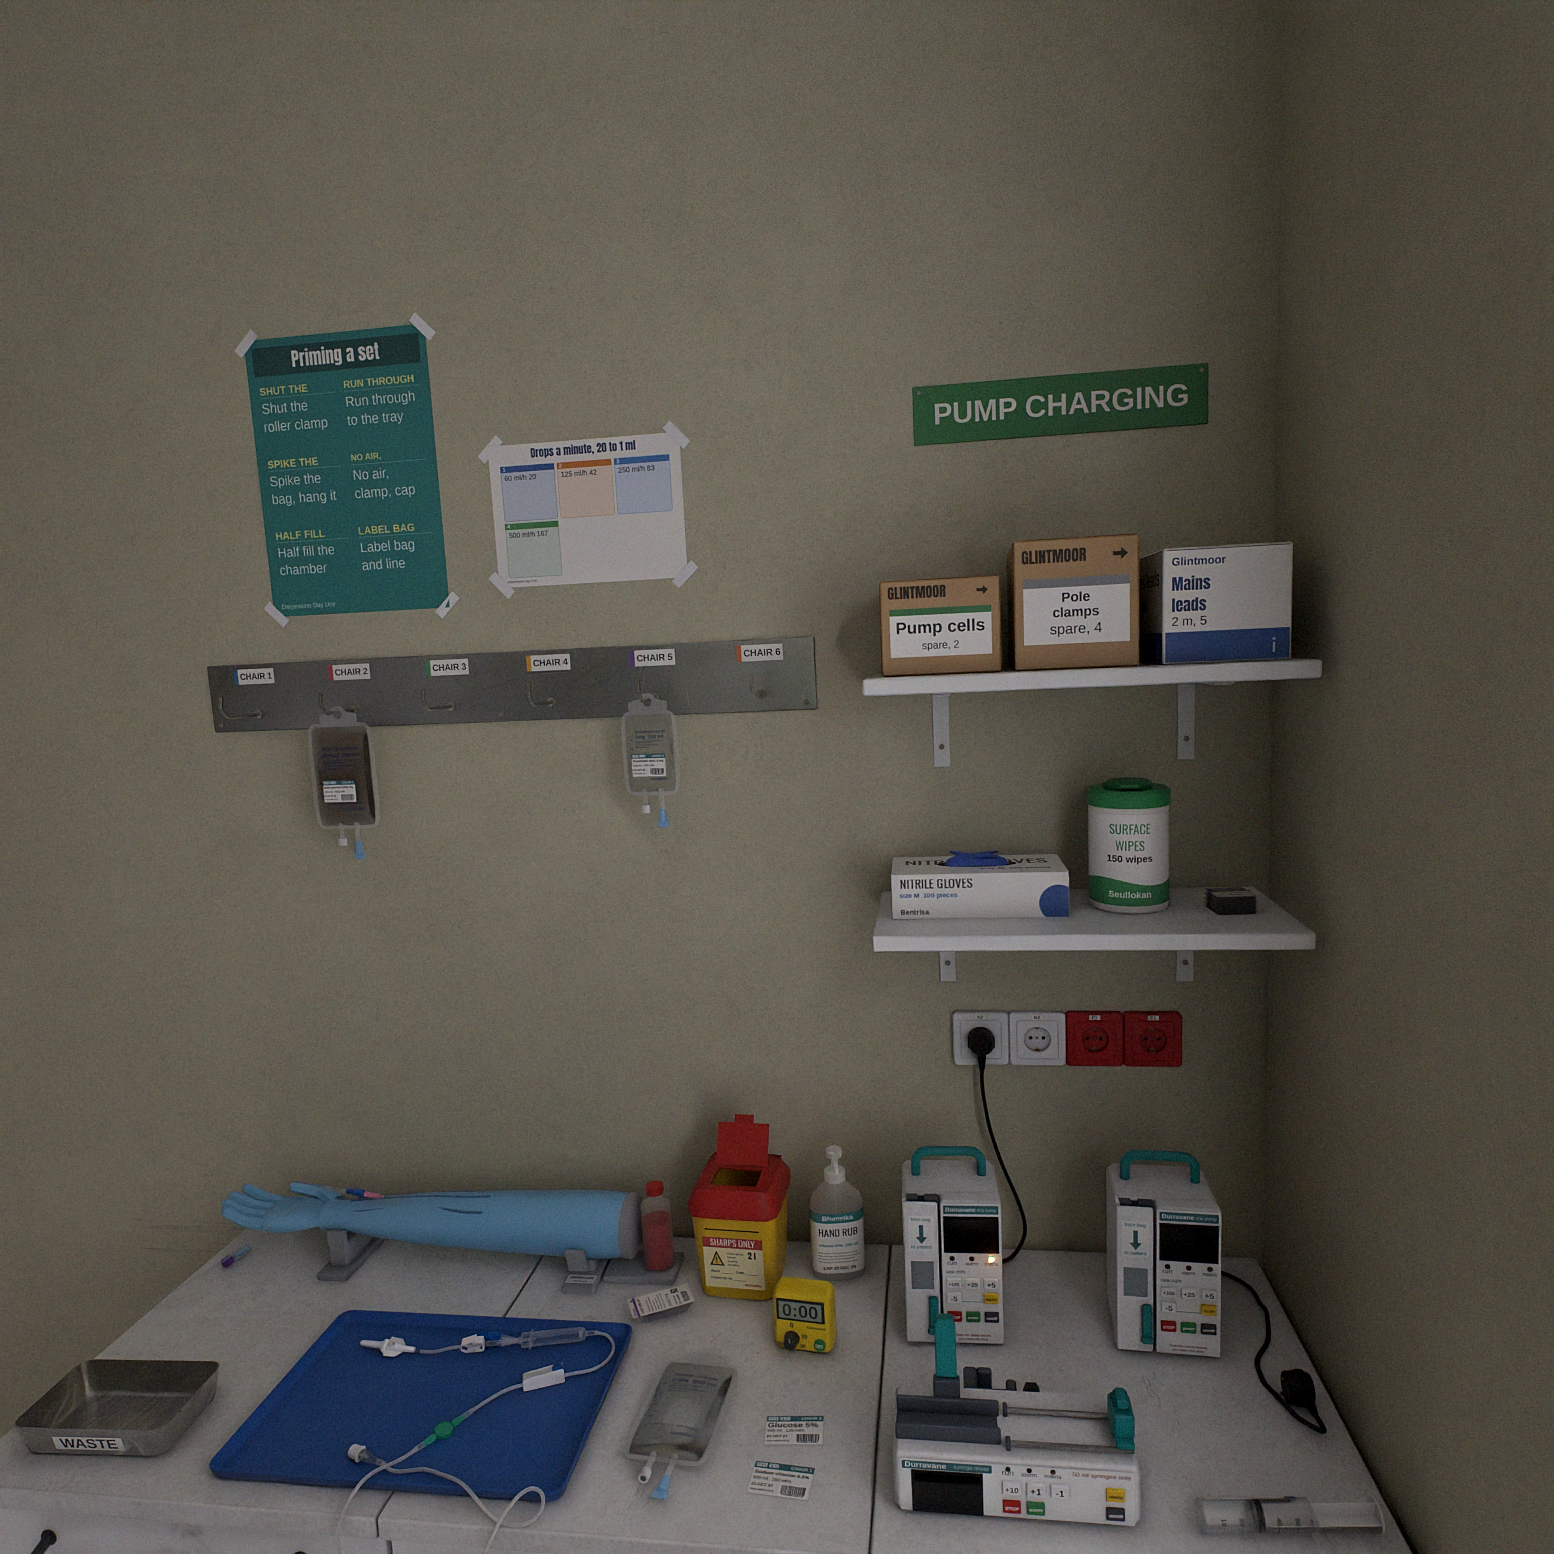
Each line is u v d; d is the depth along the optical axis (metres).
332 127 1.488
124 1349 1.431
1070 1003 1.517
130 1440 1.220
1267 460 1.378
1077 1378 1.288
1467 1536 0.943
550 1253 1.530
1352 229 1.112
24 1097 1.796
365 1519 1.129
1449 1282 0.963
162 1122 1.764
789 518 1.475
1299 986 1.344
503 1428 1.245
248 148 1.509
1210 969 1.482
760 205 1.422
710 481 1.484
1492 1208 0.883
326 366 1.538
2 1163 1.822
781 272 1.430
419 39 1.454
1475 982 0.901
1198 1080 1.507
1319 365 1.216
